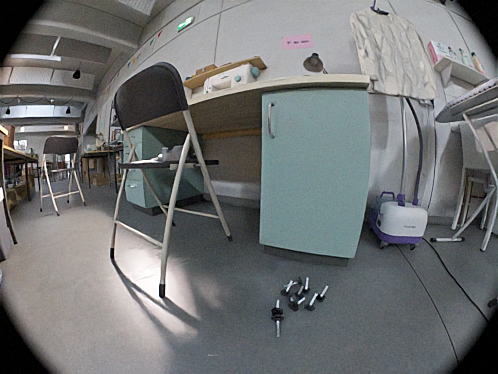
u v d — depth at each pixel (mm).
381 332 219
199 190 1644
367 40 504
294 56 1125
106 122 3317
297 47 1093
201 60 1561
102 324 210
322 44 991
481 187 419
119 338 197
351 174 478
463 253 309
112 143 2269
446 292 203
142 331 250
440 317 138
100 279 380
